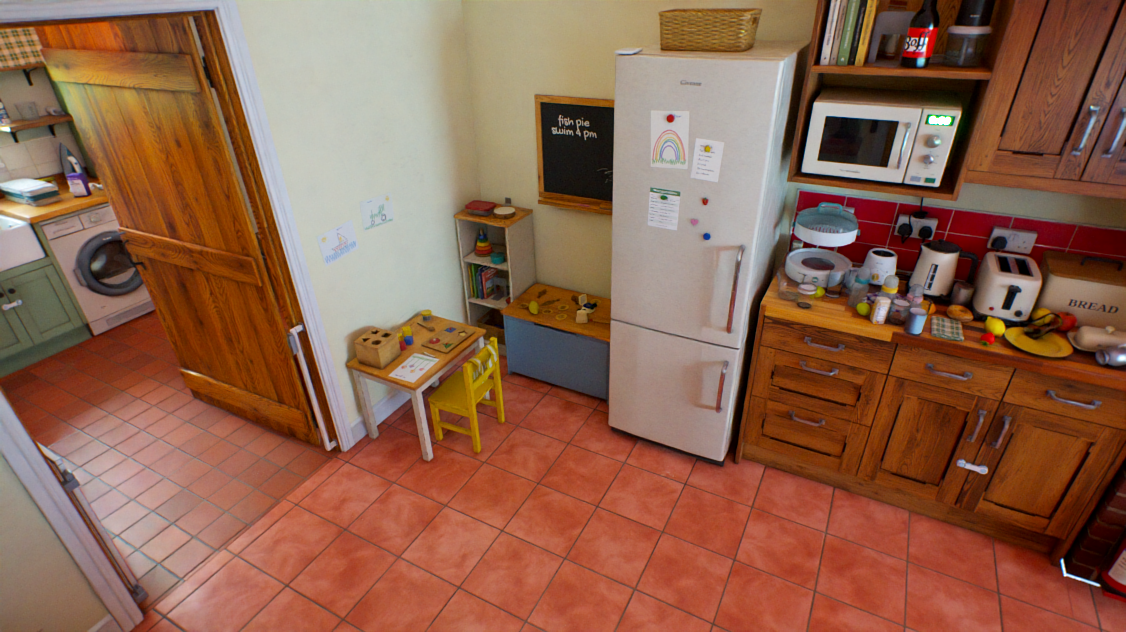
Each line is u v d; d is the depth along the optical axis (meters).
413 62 2.888
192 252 2.706
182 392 3.538
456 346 3.006
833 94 2.264
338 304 2.809
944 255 2.328
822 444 2.636
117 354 3.918
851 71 2.050
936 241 2.396
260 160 2.288
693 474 2.858
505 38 3.072
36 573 1.924
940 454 2.395
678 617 2.227
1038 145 1.985
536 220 3.515
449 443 3.090
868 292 2.501
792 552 2.463
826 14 2.135
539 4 2.904
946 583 2.322
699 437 2.800
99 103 2.524
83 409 3.414
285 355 2.807
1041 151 1.989
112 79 2.371
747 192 2.163
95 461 3.036
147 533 2.629
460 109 3.277
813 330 2.400
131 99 2.413
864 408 2.451
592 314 3.320
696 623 2.204
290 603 2.316
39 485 1.860
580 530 2.586
